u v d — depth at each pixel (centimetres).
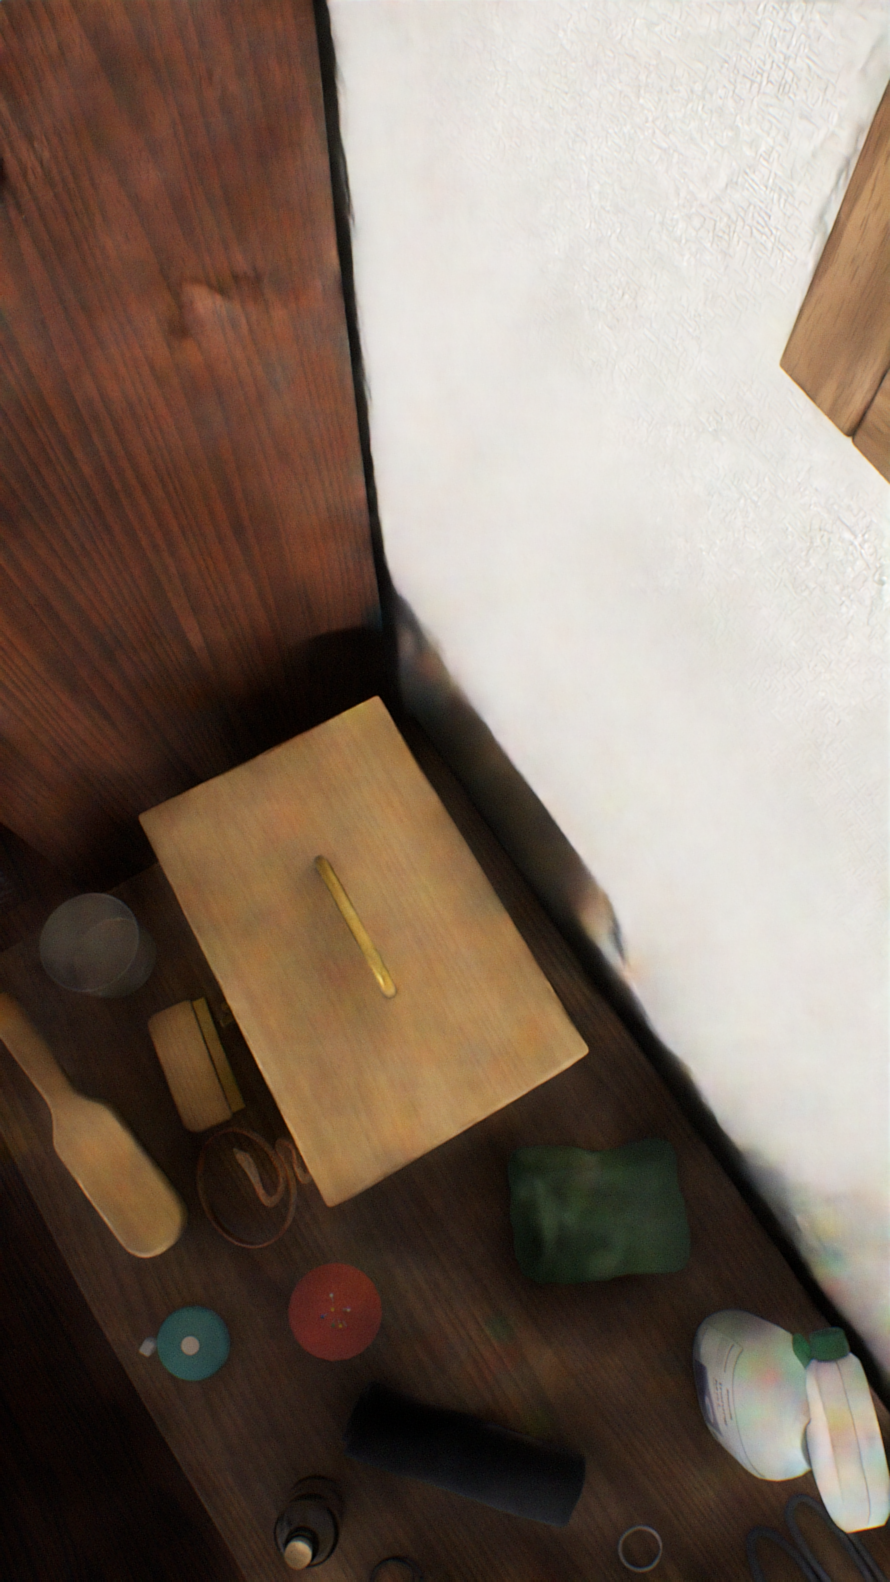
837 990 42.0
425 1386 65.5
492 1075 60.2
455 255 37.4
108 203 35.4
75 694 60.5
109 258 37.5
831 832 35.6
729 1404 57.0
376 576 74.4
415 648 75.4
